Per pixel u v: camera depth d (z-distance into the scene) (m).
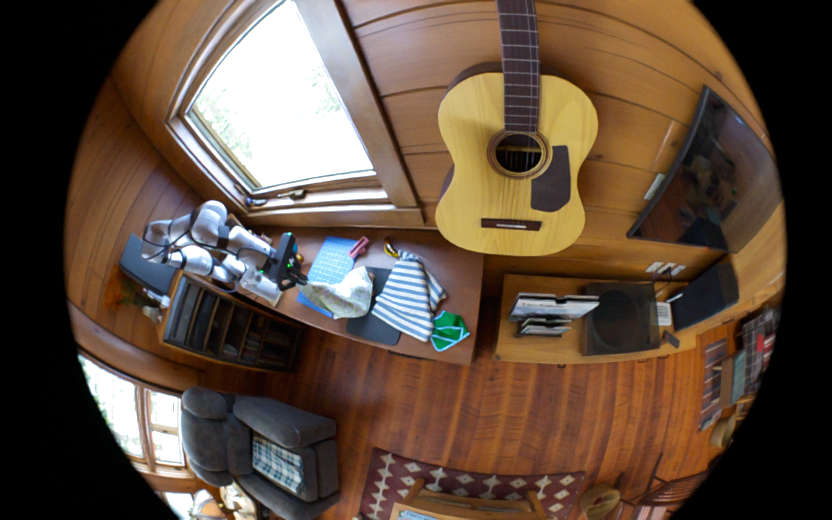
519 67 0.215
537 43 0.175
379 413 1.325
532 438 0.996
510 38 0.182
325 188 0.909
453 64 0.340
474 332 0.666
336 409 1.384
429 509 0.617
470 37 0.280
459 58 0.326
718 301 0.298
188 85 0.331
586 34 0.190
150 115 0.332
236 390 1.283
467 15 0.239
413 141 0.545
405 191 0.705
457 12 0.237
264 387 1.567
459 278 0.774
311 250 1.026
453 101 0.294
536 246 0.553
